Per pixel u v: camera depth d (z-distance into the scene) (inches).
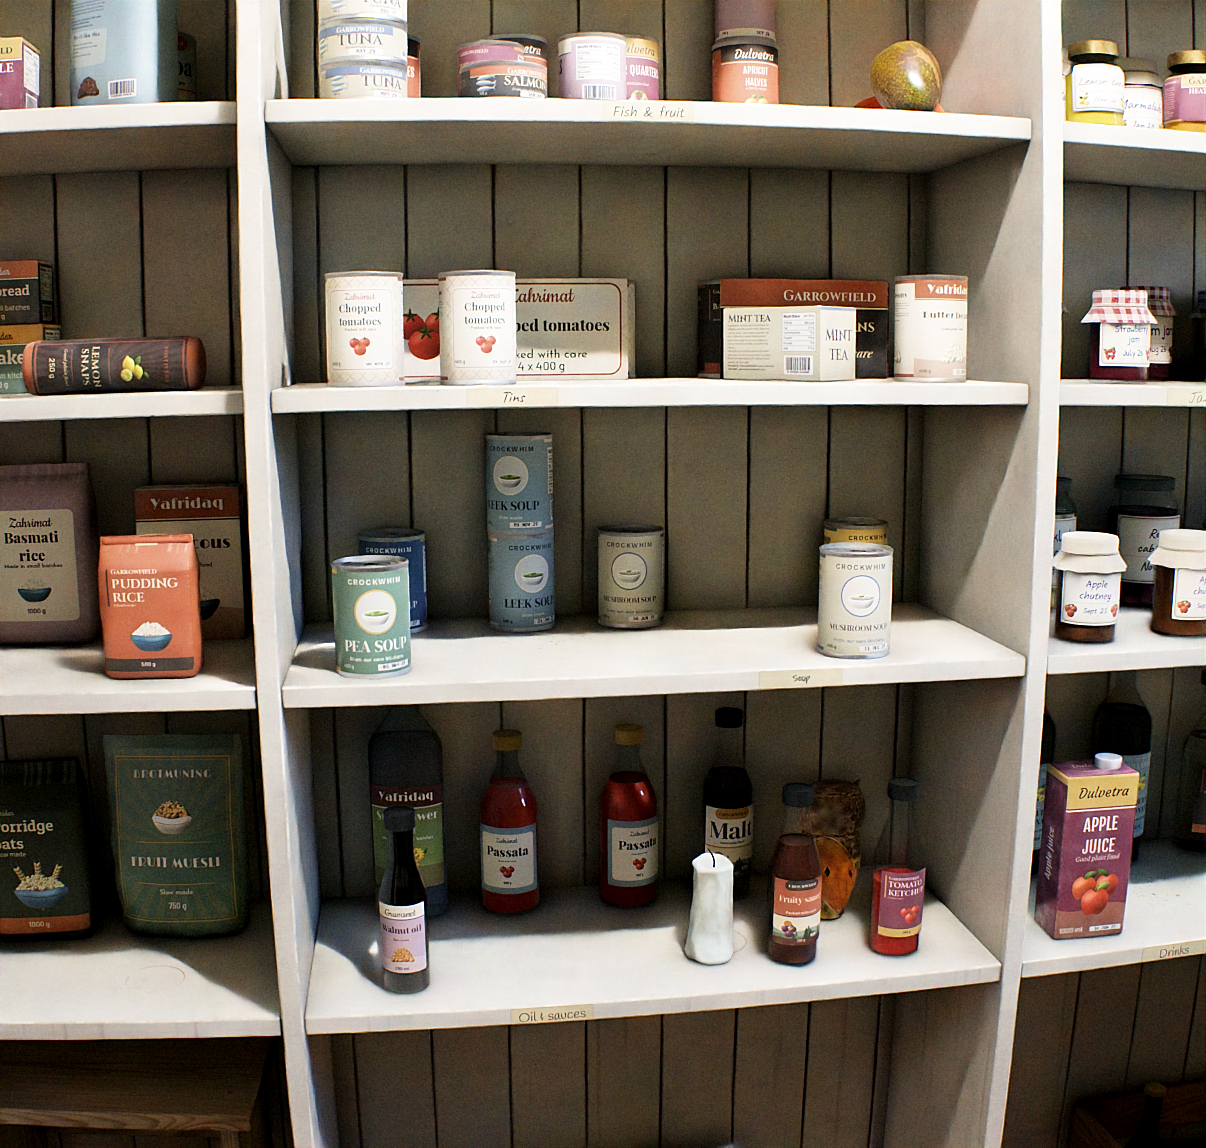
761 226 59.03
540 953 55.64
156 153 50.67
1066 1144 69.59
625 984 52.70
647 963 54.58
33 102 46.18
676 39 57.17
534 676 49.08
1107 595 52.38
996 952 54.03
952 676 50.86
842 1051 66.54
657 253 58.66
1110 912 55.19
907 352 51.24
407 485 58.97
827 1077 66.70
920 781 62.83
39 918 55.45
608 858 60.00
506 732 59.43
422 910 51.54
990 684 54.67
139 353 47.34
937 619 58.56
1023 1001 67.49
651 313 59.07
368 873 61.71
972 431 55.80
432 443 58.81
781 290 55.74
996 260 52.54
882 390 49.43
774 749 63.22
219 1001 50.93
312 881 57.42
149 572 47.95
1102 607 52.41
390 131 47.77
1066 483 59.11
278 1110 63.19
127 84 46.48
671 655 52.26
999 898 53.80
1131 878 61.63
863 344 56.63
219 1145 63.14
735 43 54.25
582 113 46.38
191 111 44.66
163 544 48.69
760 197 58.81
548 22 56.37
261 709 47.51
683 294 59.10
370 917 59.30
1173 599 53.49
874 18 58.07
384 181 56.66
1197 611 53.20
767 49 54.40
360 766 60.81
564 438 59.51
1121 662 51.74
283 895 48.77
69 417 45.88
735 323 52.53
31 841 54.85
